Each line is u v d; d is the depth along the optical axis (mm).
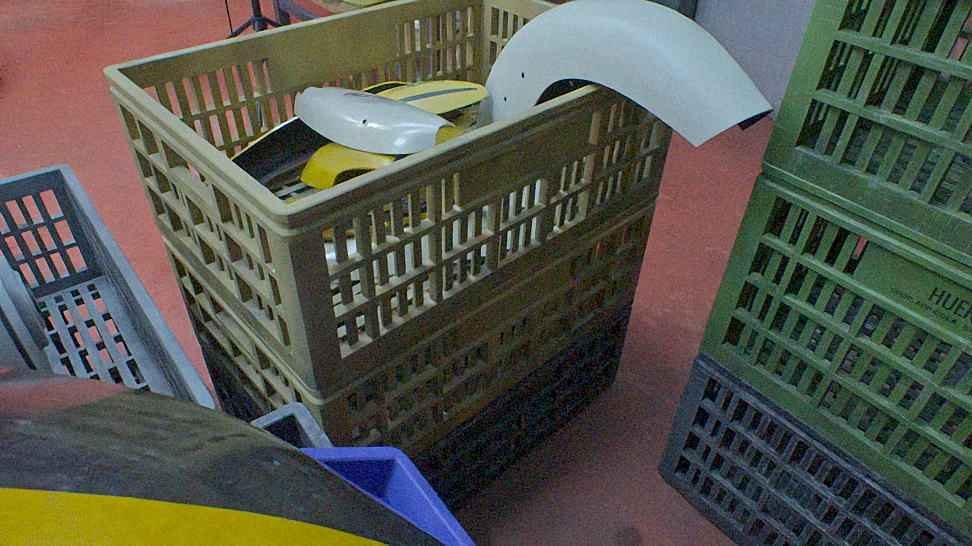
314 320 583
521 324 877
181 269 881
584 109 724
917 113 577
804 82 637
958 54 2744
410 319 682
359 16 908
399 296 666
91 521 229
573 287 918
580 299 955
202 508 260
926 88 564
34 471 245
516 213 742
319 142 939
